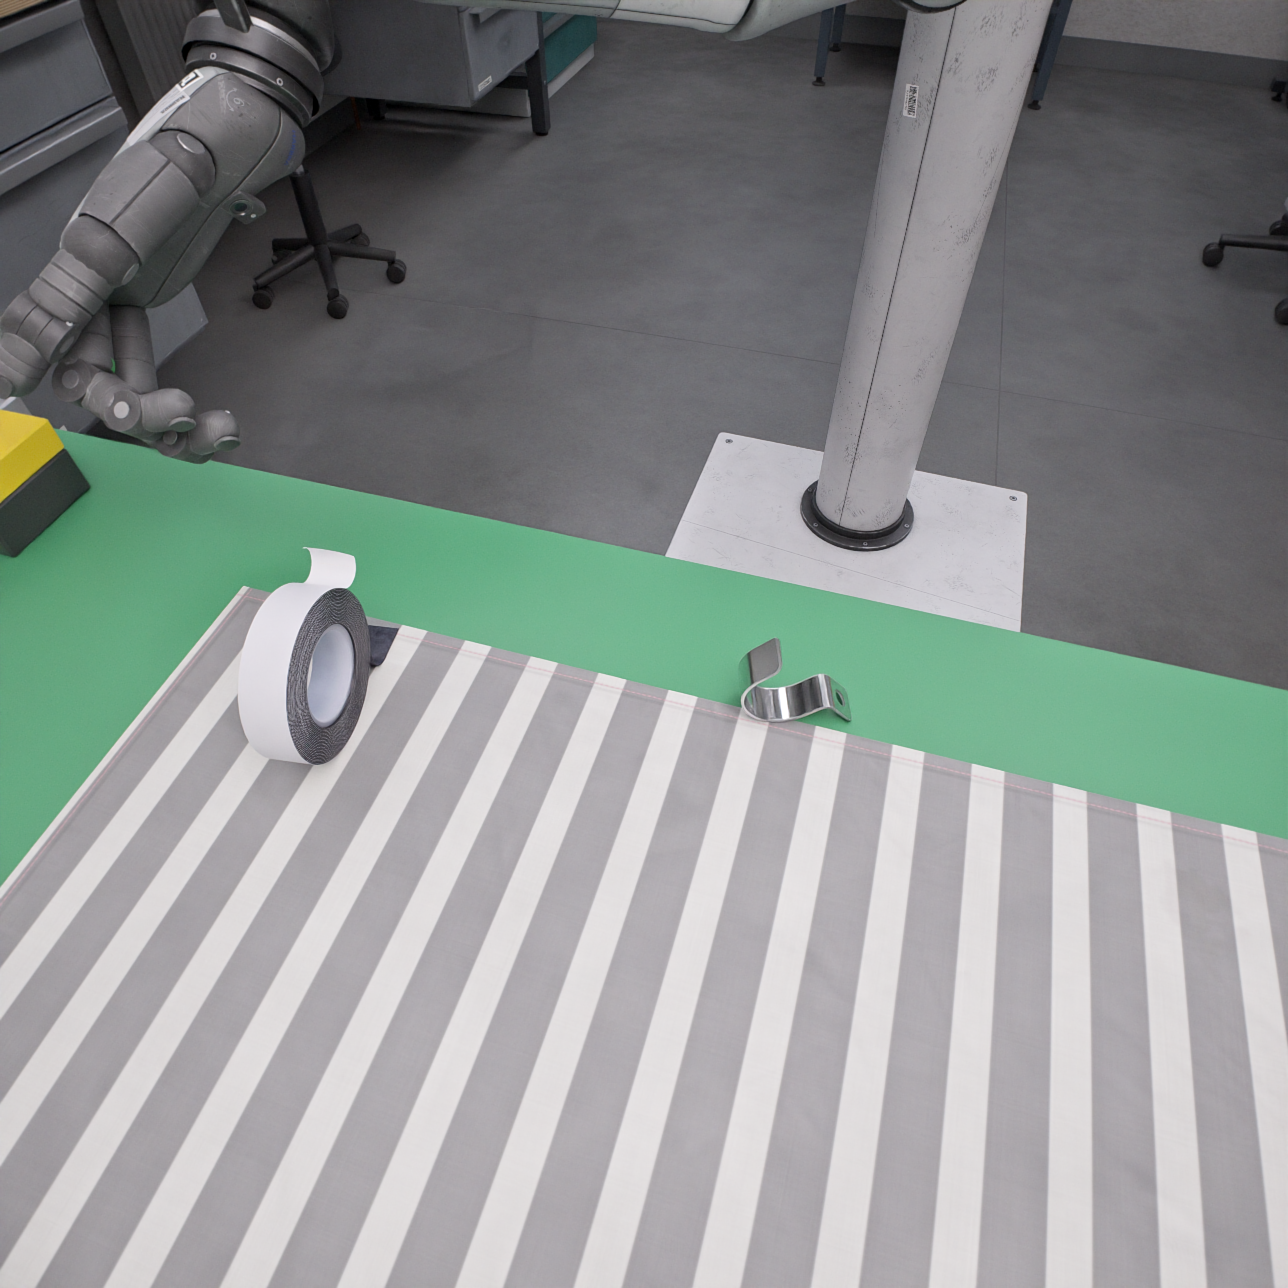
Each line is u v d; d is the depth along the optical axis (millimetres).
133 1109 305
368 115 3006
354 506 519
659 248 2321
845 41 3527
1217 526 1598
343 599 385
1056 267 2251
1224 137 2870
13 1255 276
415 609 464
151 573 484
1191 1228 279
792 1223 283
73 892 359
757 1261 276
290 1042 321
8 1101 307
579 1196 289
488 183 2609
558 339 2025
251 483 534
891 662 439
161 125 381
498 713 419
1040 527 1598
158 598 471
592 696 425
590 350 1994
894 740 408
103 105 1267
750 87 3160
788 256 2288
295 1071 314
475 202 2521
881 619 458
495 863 368
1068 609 1465
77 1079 312
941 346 927
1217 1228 279
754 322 2070
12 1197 287
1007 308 2112
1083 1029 322
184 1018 326
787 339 2020
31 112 1163
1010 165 2690
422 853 371
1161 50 3229
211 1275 273
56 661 443
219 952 343
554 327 2060
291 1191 289
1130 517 1615
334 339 2036
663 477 1695
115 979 336
